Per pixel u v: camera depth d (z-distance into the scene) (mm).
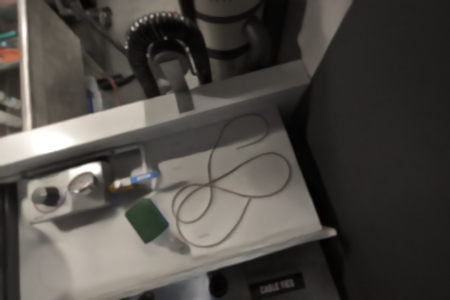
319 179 556
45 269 456
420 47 191
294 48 464
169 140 519
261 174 492
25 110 757
